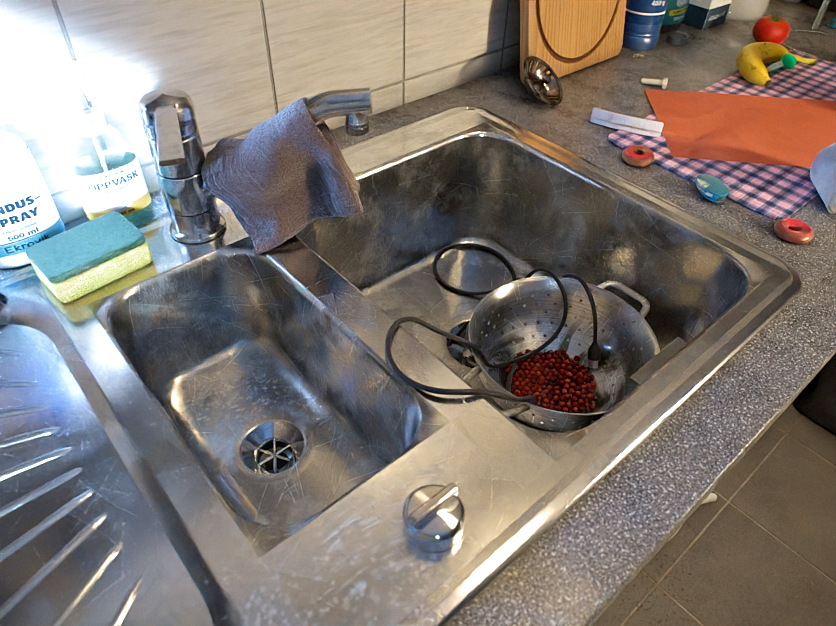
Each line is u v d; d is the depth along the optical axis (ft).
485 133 2.682
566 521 1.361
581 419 1.929
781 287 1.957
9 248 1.881
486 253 2.961
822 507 4.757
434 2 2.673
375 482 1.410
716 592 4.256
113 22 1.890
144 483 1.405
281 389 2.110
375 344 1.727
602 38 3.232
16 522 1.337
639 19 3.355
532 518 1.350
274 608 1.201
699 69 3.283
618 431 1.531
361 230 2.539
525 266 2.871
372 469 1.887
